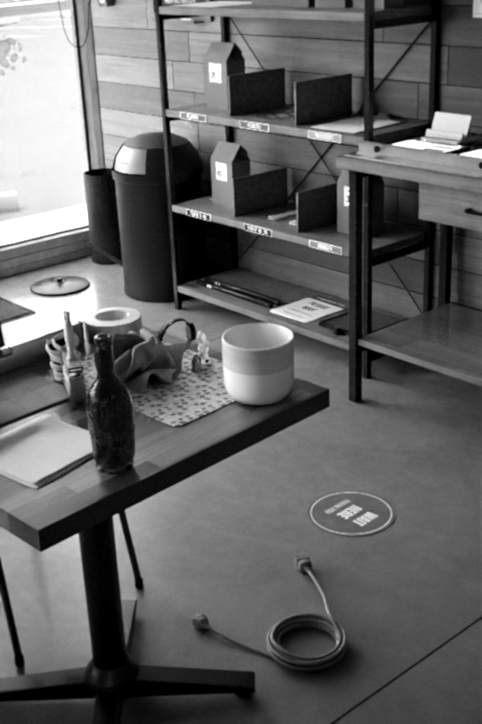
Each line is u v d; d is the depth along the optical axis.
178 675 2.294
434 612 2.565
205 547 2.882
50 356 2.090
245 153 4.422
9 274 5.359
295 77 4.297
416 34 3.769
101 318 2.362
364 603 2.611
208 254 5.092
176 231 4.628
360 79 4.032
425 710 2.243
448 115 3.551
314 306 4.357
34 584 2.748
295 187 4.484
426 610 2.574
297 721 2.227
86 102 5.455
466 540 2.862
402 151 3.303
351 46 4.019
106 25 5.201
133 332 2.124
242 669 2.394
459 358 3.437
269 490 3.166
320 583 2.700
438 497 3.086
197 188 4.780
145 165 4.624
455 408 3.656
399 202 4.057
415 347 3.544
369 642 2.466
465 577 2.698
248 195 4.339
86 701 2.314
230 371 1.954
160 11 4.250
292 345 1.954
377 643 2.462
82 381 1.993
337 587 2.680
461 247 3.887
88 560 2.143
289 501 3.099
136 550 2.883
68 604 2.658
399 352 3.509
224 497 3.137
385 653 2.426
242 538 2.918
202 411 1.953
